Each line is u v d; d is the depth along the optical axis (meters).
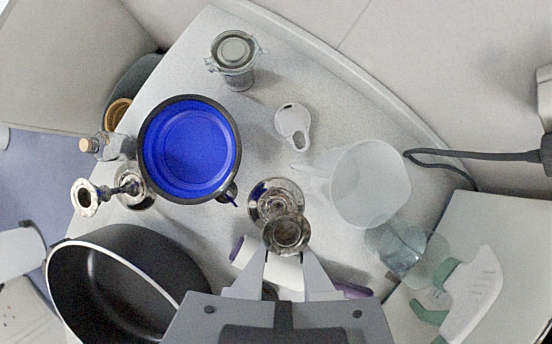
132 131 0.312
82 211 0.191
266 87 0.304
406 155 0.249
